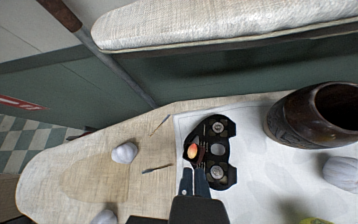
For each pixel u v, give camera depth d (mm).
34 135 1613
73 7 206
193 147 174
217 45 135
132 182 242
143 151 259
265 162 206
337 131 112
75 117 816
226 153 190
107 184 250
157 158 248
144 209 221
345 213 166
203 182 100
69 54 300
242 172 208
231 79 411
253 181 200
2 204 1052
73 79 404
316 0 95
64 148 306
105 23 147
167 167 237
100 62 330
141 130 278
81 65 340
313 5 95
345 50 298
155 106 497
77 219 239
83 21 228
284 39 124
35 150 1519
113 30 139
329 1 93
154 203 221
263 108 236
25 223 1163
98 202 241
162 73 377
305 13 98
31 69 355
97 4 202
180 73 378
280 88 472
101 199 242
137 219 59
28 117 806
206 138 206
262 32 111
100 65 341
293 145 161
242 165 211
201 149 175
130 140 275
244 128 231
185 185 95
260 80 418
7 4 201
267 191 192
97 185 253
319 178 184
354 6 93
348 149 188
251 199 192
